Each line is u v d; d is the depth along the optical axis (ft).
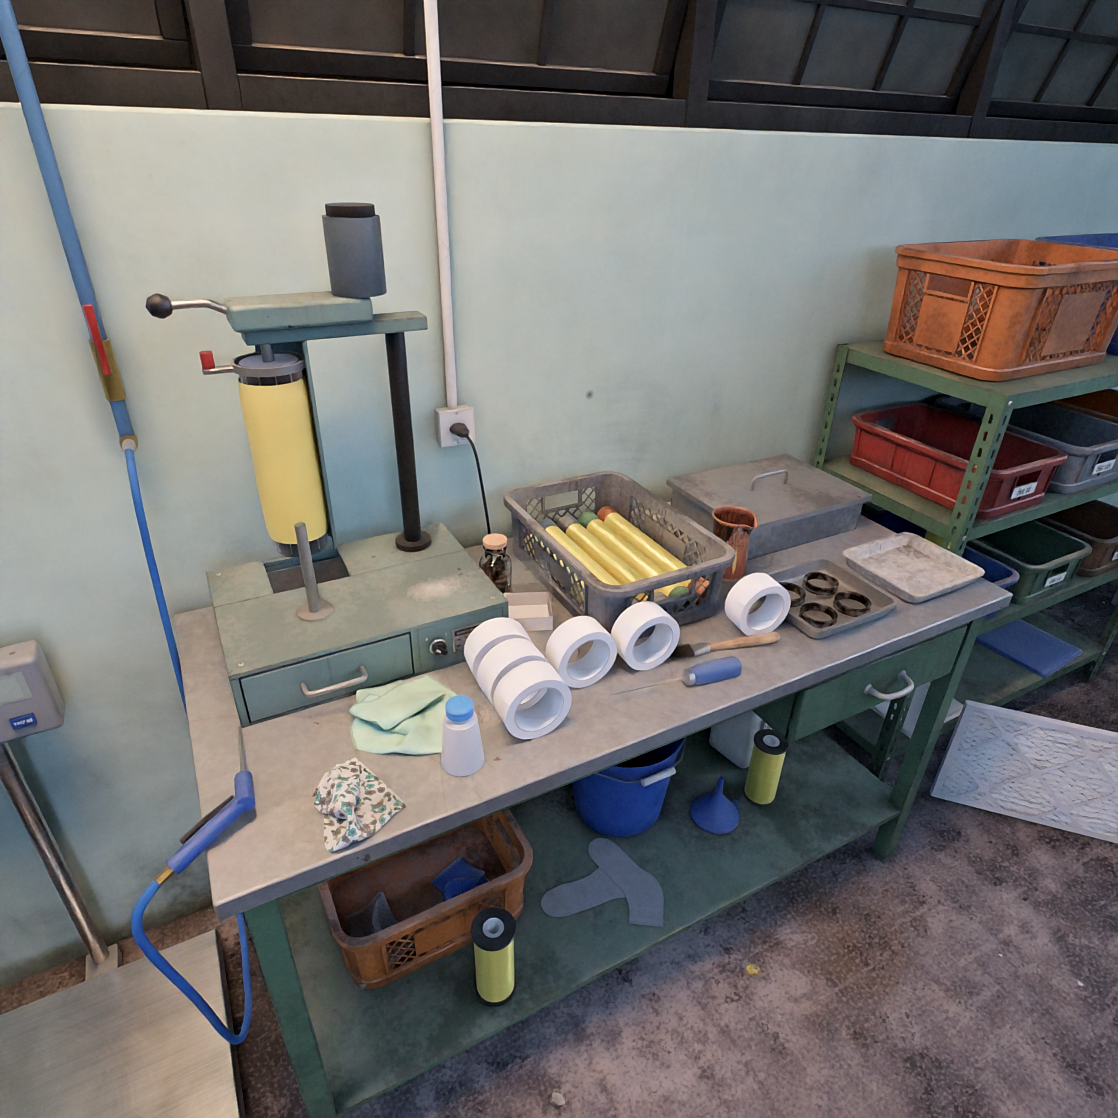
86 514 3.967
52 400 3.656
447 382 4.561
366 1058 4.193
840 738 7.405
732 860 5.409
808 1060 4.796
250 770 3.333
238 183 3.616
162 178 3.463
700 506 5.321
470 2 16.169
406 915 4.923
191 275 3.697
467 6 16.176
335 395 4.319
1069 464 5.950
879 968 5.344
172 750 4.872
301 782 3.279
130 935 5.403
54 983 5.107
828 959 5.394
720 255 5.167
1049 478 5.770
